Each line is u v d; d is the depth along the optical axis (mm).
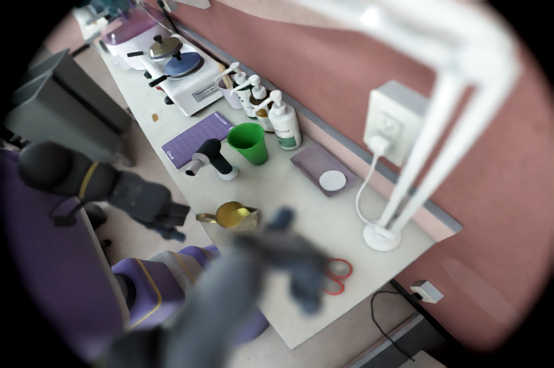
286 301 463
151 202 324
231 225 545
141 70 966
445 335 1002
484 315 529
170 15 960
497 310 456
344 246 493
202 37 815
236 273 117
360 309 1148
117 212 1690
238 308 107
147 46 860
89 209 1542
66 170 289
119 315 349
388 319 1103
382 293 1164
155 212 326
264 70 605
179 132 736
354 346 1074
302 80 486
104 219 1650
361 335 1091
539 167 205
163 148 697
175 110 790
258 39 504
